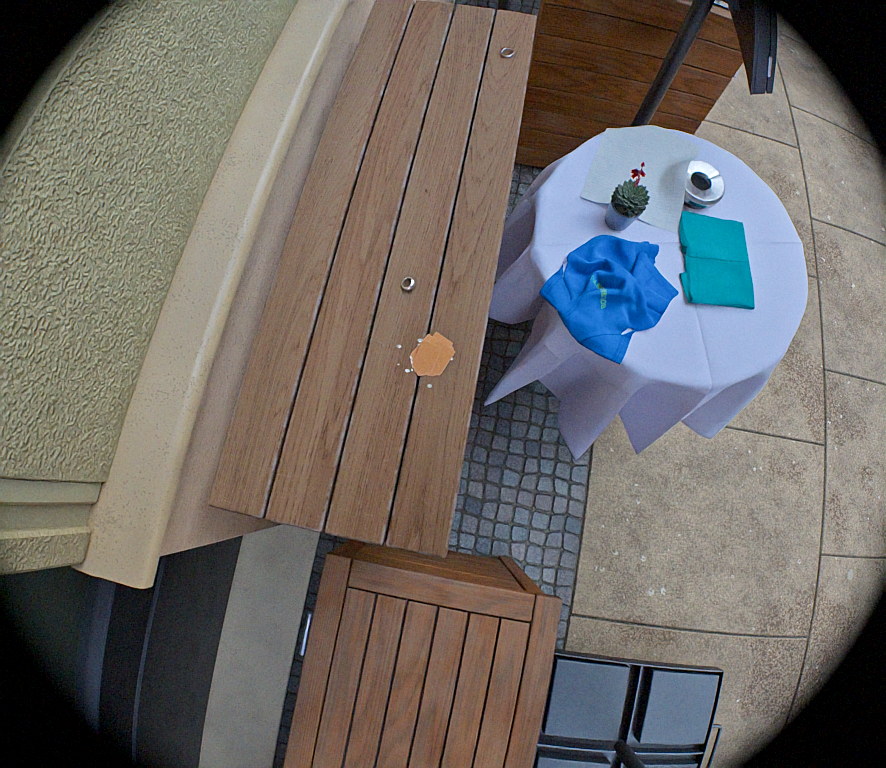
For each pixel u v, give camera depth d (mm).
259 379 600
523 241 1056
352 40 882
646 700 1163
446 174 680
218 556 1245
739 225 861
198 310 538
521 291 969
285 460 573
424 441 578
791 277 843
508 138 697
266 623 1357
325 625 855
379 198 669
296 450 576
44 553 389
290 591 1382
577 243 862
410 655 842
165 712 1009
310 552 1413
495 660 839
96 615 779
